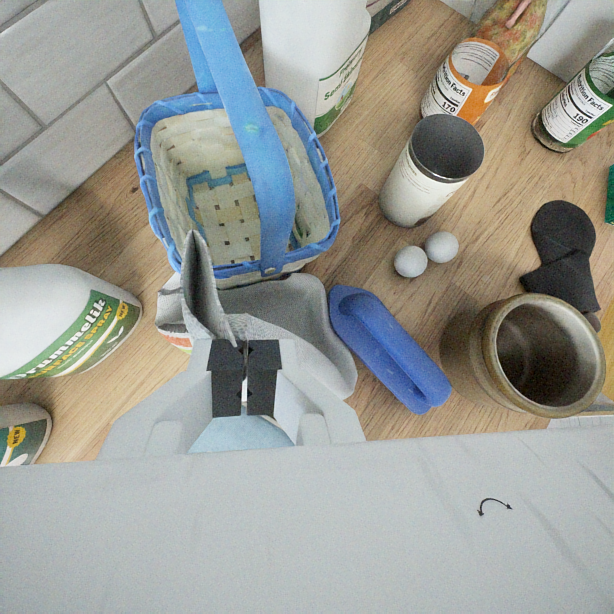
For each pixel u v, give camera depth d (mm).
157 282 359
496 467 55
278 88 359
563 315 303
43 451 313
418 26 480
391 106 442
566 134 412
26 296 210
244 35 437
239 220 382
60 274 236
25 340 224
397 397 323
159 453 58
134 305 326
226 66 157
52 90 290
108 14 288
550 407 271
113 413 325
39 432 297
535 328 350
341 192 405
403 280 384
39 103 288
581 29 425
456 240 364
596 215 428
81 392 327
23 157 305
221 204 383
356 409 345
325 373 235
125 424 63
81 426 320
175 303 341
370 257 387
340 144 421
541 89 471
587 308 386
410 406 317
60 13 260
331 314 332
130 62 334
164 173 305
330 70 320
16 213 334
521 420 357
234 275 256
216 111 309
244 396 247
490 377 282
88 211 372
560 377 320
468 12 487
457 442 60
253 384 87
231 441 297
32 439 290
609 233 423
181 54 376
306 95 346
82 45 287
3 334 209
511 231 412
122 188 382
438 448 58
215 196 384
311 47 293
